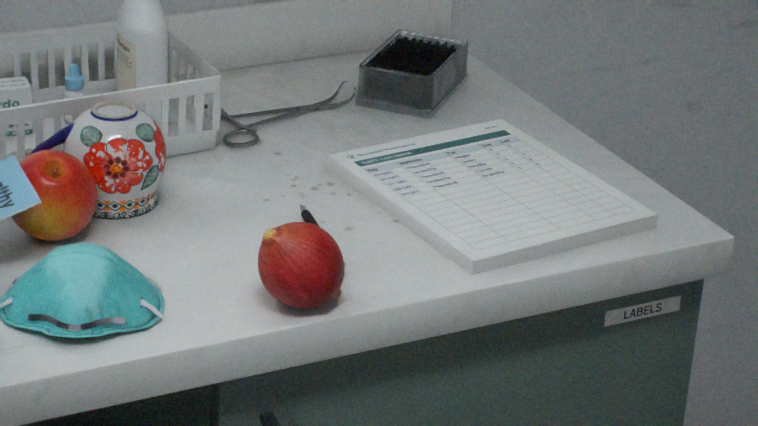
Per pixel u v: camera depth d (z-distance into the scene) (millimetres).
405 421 1661
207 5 2012
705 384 2627
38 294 1504
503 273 1639
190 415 1622
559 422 1751
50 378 1446
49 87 1908
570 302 1666
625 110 2348
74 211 1621
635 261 1682
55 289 1501
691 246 1709
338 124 1919
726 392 2654
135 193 1687
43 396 1449
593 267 1662
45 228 1620
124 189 1678
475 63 2095
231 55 2033
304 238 1523
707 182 2466
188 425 1631
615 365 1754
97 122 1673
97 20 1959
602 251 1687
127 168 1668
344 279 1613
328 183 1787
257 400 1574
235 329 1525
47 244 1644
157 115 1844
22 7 1914
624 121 2355
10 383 1433
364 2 2083
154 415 1712
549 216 1714
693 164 2441
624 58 2312
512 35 2217
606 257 1677
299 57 2074
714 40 2368
